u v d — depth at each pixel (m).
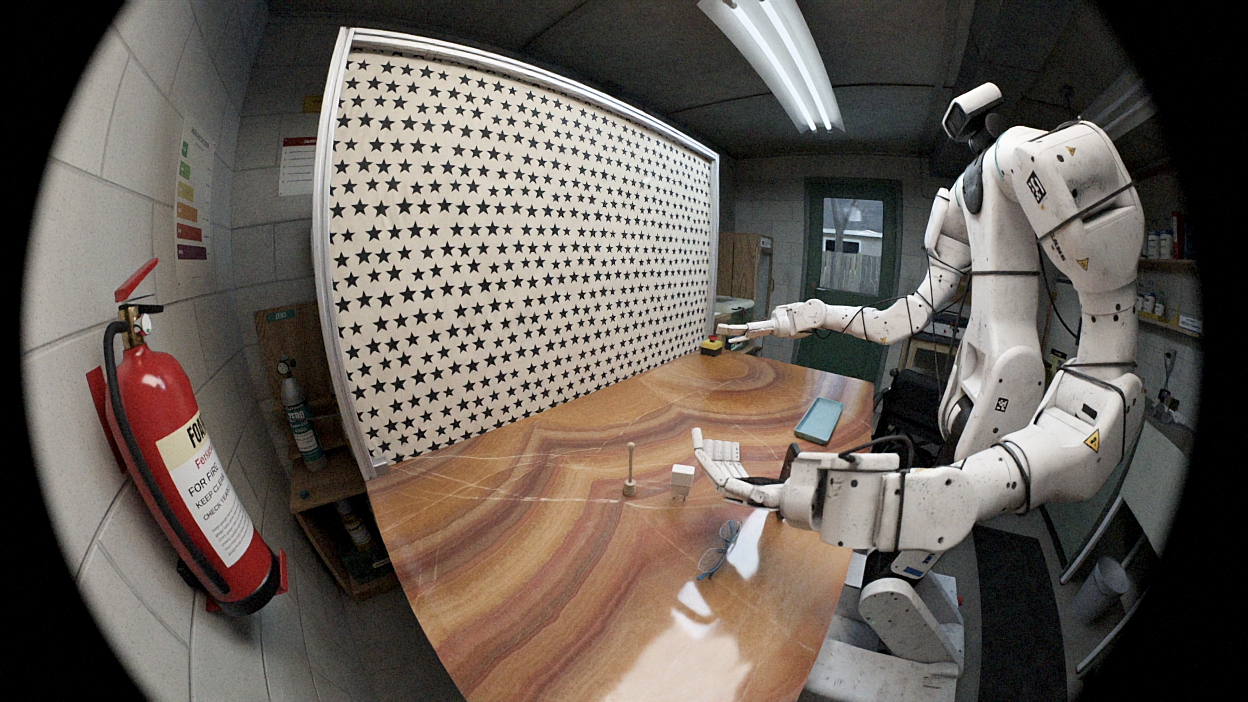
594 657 0.247
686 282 1.260
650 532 0.448
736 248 2.610
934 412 1.059
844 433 0.682
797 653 0.218
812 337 2.690
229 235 0.547
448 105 0.506
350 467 0.846
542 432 0.743
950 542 0.149
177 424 0.144
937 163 1.358
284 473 0.768
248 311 0.657
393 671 0.536
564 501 0.517
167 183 0.185
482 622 0.277
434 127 0.501
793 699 0.163
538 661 0.236
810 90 0.968
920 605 0.336
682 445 0.693
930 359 1.908
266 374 0.729
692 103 1.783
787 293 2.790
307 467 0.758
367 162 0.430
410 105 0.452
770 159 2.606
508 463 0.616
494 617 0.287
